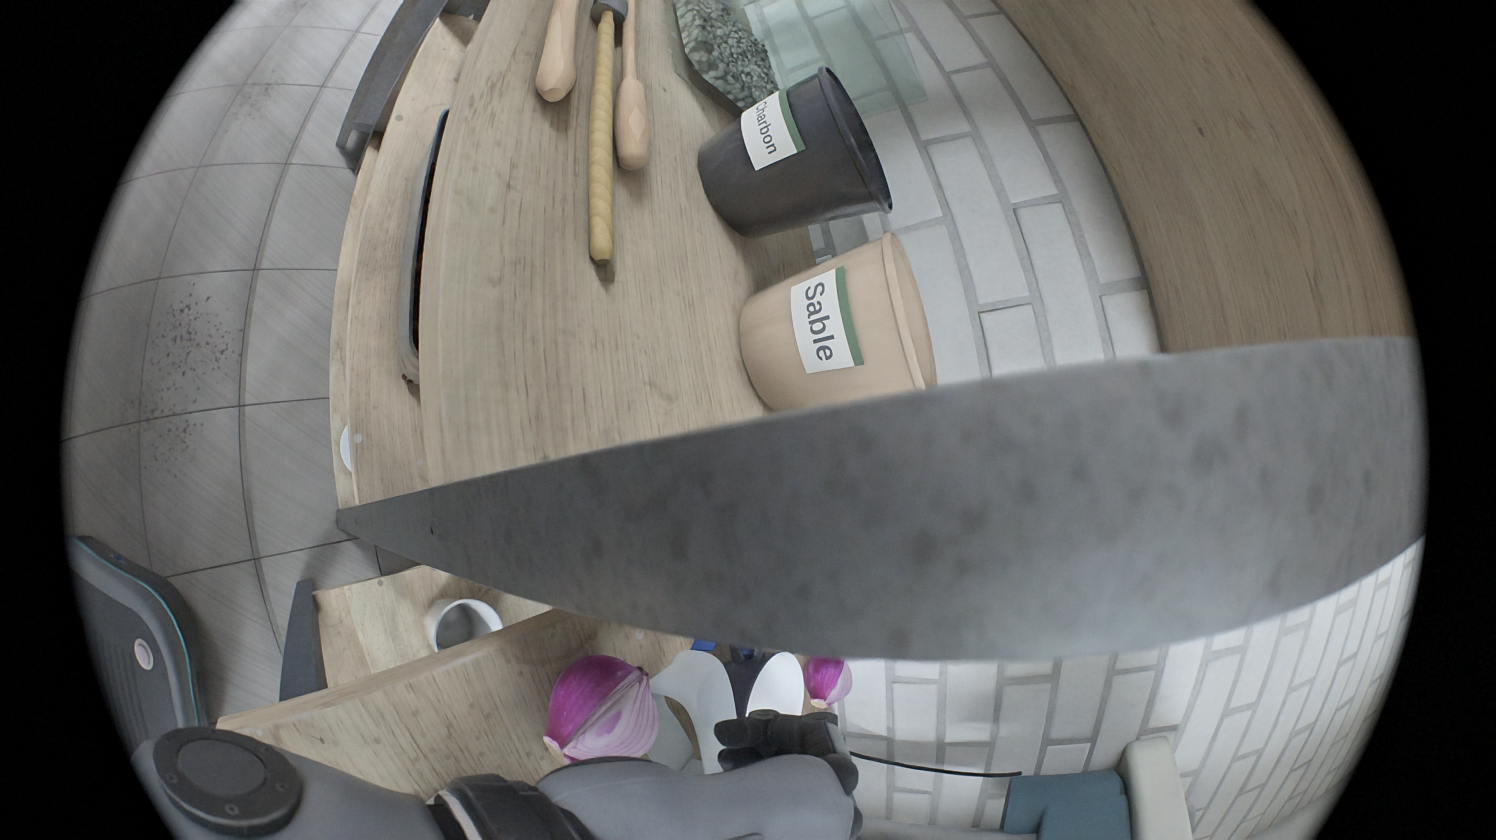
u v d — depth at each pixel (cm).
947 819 46.1
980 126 35.7
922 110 38.9
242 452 41.5
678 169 27.0
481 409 14.6
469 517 11.5
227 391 37.8
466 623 66.5
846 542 5.3
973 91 34.7
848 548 5.3
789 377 29.8
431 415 13.9
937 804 47.1
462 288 13.9
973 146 36.8
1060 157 31.5
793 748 16.4
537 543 9.2
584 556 8.2
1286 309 8.2
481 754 17.7
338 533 60.1
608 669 21.4
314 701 11.1
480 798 6.2
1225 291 14.8
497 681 20.0
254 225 36.7
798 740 16.1
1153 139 16.0
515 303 16.1
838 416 5.1
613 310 21.1
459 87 13.8
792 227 32.0
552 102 17.1
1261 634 20.7
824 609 5.5
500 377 15.4
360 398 33.5
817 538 5.5
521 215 16.2
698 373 26.7
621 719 21.9
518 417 16.0
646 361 22.9
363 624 49.4
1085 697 36.0
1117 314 32.0
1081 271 33.5
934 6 32.8
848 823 10.7
